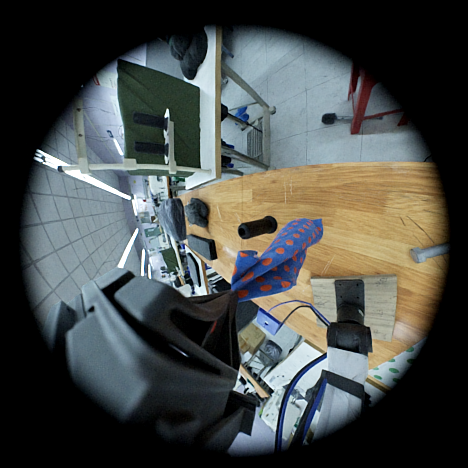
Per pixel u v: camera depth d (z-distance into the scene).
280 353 1.505
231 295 0.096
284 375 0.490
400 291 0.123
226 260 0.656
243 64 0.691
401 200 0.108
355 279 0.188
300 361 0.373
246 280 0.123
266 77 0.627
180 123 0.454
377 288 0.152
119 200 5.957
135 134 0.354
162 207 1.001
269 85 0.650
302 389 0.386
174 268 2.497
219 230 0.632
